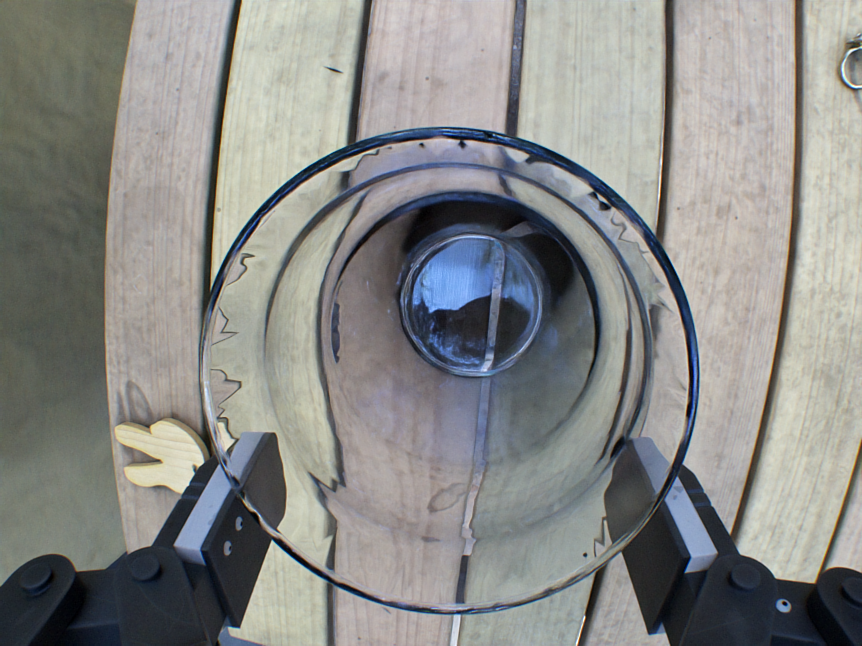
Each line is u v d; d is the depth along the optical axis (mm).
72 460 569
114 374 254
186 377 248
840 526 227
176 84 228
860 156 199
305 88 222
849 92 195
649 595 84
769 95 201
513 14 209
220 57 224
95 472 616
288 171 229
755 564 68
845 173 201
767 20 195
